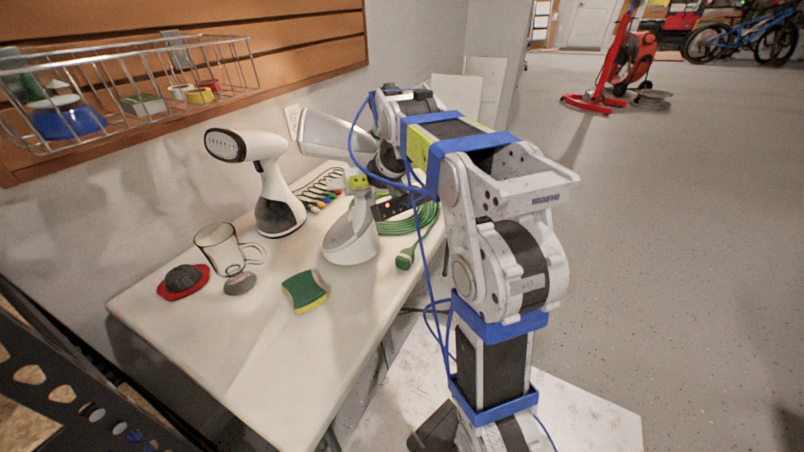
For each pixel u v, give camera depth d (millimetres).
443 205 266
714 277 1565
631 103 3829
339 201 932
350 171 543
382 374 1227
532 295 226
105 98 562
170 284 680
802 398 1101
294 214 798
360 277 676
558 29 7663
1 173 476
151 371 807
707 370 1192
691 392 1130
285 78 906
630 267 1642
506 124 2468
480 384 297
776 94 3992
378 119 439
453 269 267
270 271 701
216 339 564
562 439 462
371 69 1313
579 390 517
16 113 474
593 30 7423
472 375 294
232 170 855
